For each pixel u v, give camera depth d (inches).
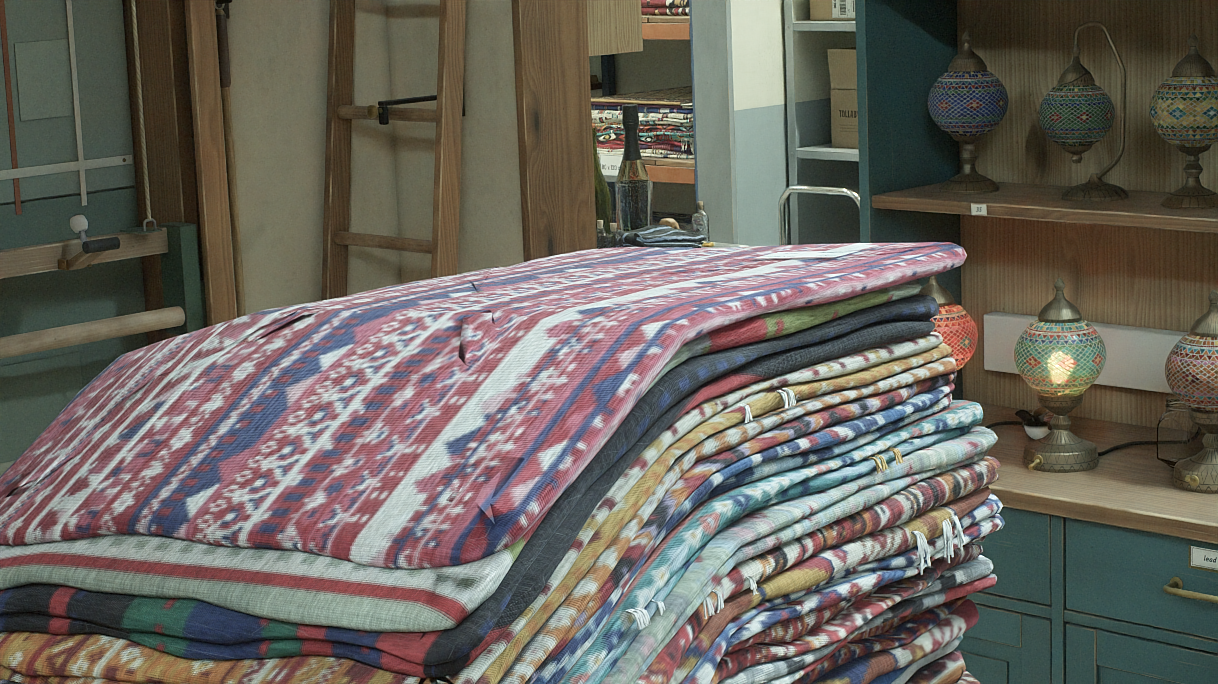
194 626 64.04
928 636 78.05
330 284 199.62
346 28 198.19
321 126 199.73
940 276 162.44
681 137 310.99
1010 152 159.52
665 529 64.61
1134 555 135.81
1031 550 140.93
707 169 303.14
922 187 159.04
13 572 68.92
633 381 63.71
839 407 72.15
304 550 63.45
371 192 204.39
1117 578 136.88
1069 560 139.09
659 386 65.46
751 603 66.89
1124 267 154.58
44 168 180.09
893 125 157.03
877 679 76.08
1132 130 152.52
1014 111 158.77
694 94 305.13
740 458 67.20
